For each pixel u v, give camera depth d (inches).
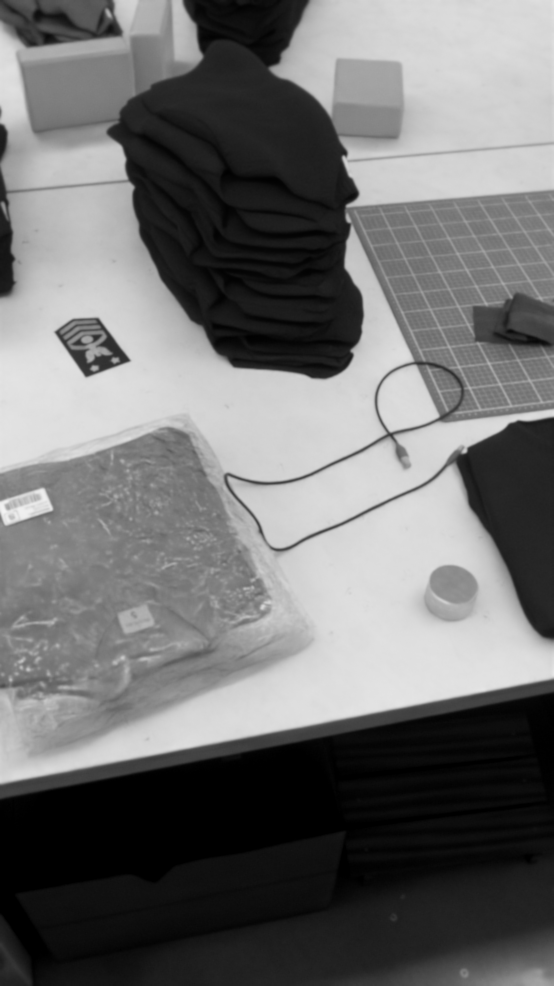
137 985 64.26
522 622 43.63
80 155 72.44
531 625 43.21
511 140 75.70
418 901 68.53
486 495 47.12
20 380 54.39
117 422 52.17
